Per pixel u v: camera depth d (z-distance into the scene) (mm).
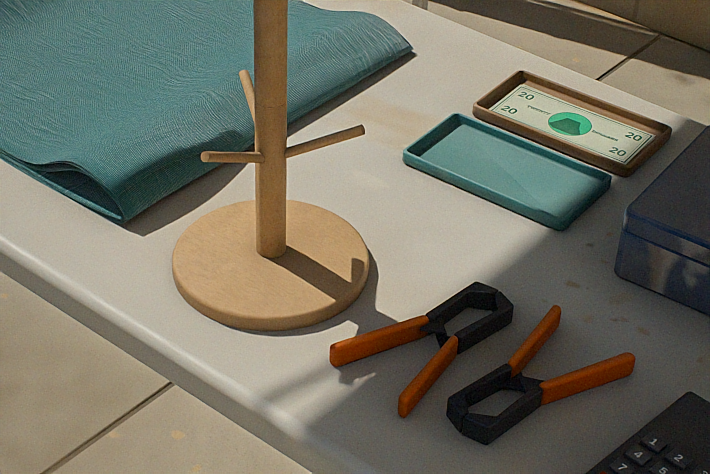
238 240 1219
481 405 1095
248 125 1366
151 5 1585
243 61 1459
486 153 1371
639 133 1408
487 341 1155
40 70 1463
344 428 1069
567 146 1374
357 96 1454
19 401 2131
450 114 1433
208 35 1534
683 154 1260
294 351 1137
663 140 1391
